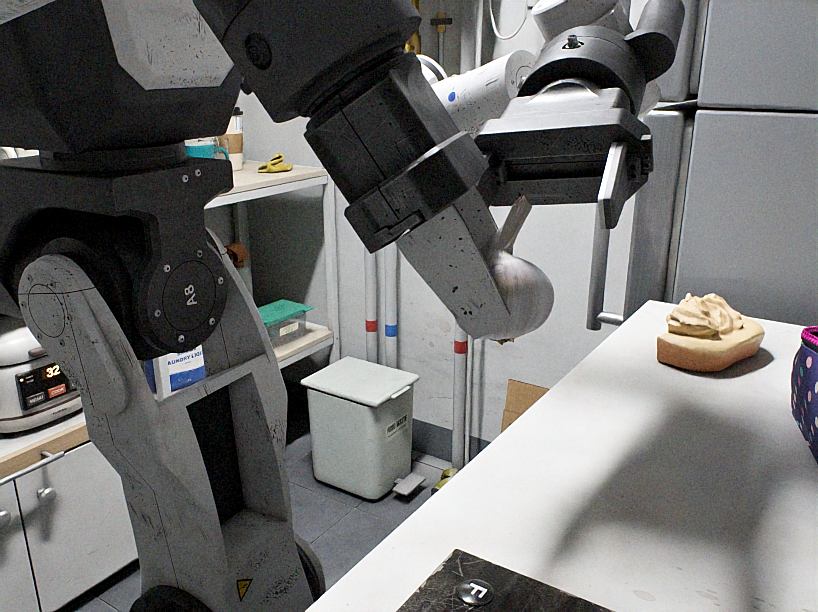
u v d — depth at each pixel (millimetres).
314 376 2033
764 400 646
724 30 842
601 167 470
